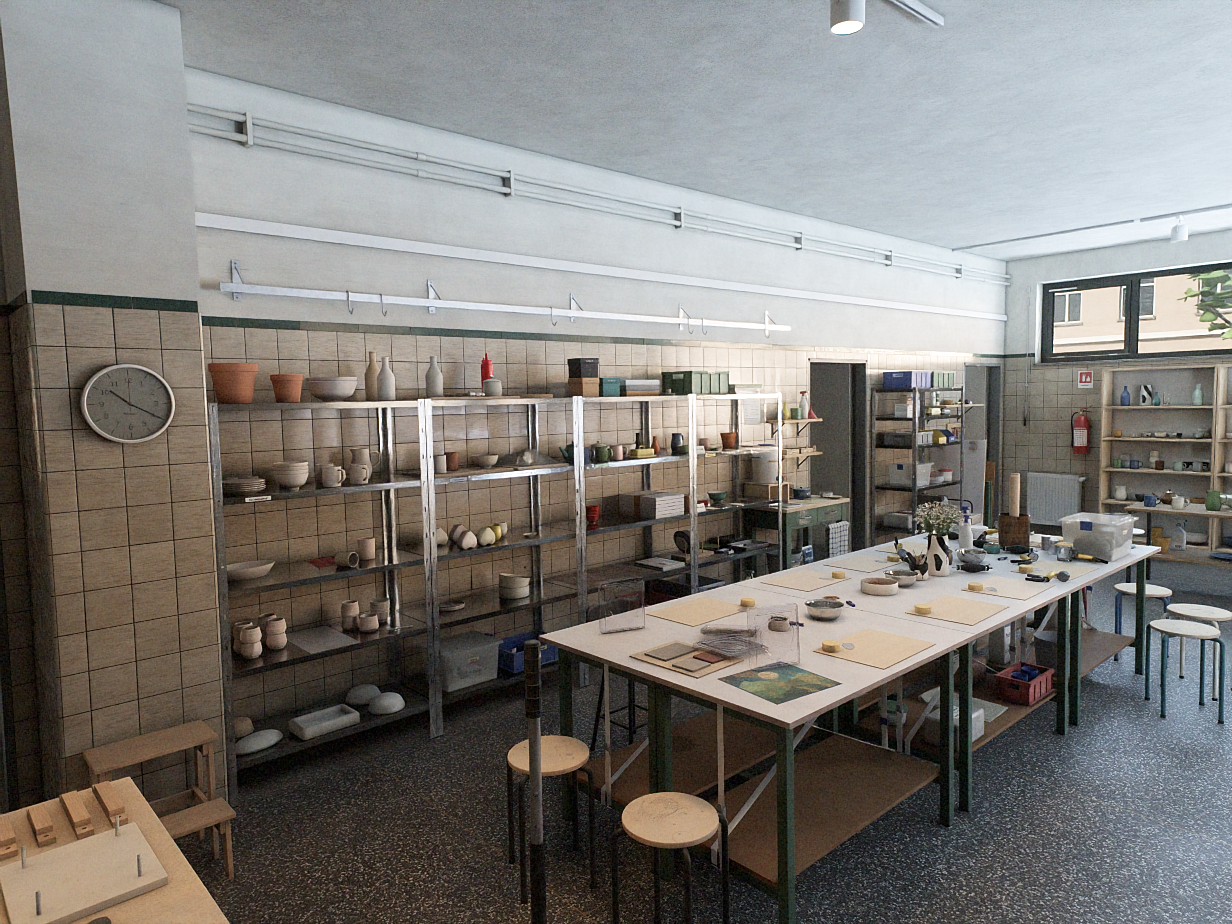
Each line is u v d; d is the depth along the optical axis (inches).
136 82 121.46
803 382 277.92
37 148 113.87
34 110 113.53
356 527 170.43
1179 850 121.57
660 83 156.21
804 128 184.53
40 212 114.30
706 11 127.85
